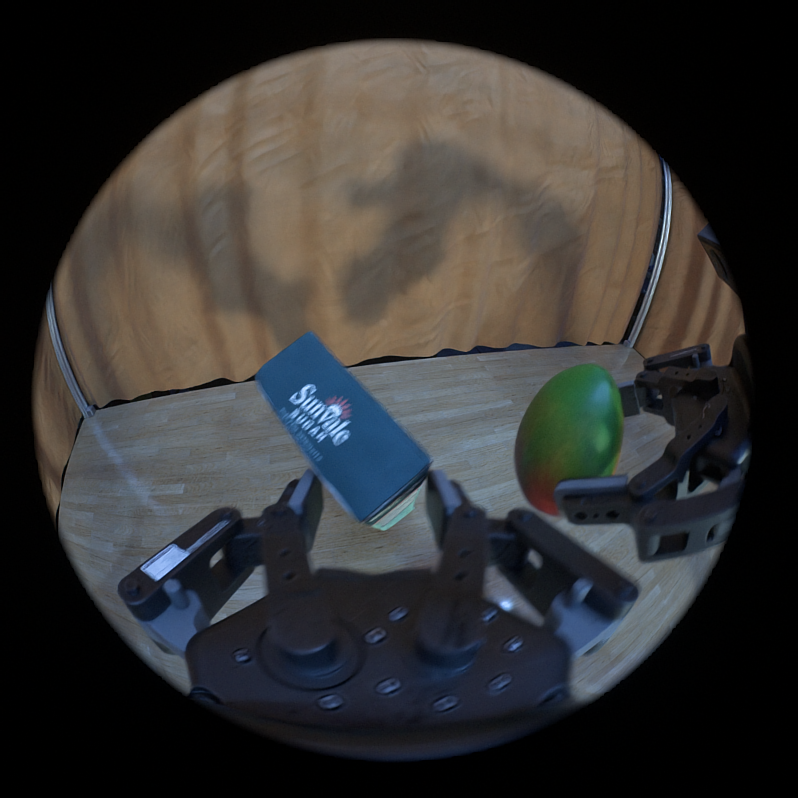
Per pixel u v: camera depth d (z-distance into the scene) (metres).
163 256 0.324
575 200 0.414
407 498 0.161
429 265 0.459
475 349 1.977
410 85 0.246
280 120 0.250
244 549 0.085
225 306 0.410
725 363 0.380
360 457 0.120
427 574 0.070
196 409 0.443
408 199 0.385
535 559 0.295
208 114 0.189
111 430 0.382
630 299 0.624
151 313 0.365
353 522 0.329
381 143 0.319
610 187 0.402
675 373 0.113
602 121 0.271
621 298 0.628
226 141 0.246
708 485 0.339
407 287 0.486
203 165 0.252
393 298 0.502
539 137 0.323
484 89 0.253
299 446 0.124
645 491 0.083
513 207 0.425
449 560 0.066
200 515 0.308
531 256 0.502
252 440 0.406
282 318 0.458
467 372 0.555
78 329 0.309
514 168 0.374
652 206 0.421
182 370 0.454
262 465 0.377
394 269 0.467
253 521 0.094
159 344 0.406
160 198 0.261
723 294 0.326
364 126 0.289
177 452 0.373
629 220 0.458
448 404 0.486
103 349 0.357
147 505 0.299
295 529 0.085
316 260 0.408
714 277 0.347
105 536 0.239
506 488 0.371
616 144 0.309
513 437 0.439
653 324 0.633
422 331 0.545
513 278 0.519
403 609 0.056
